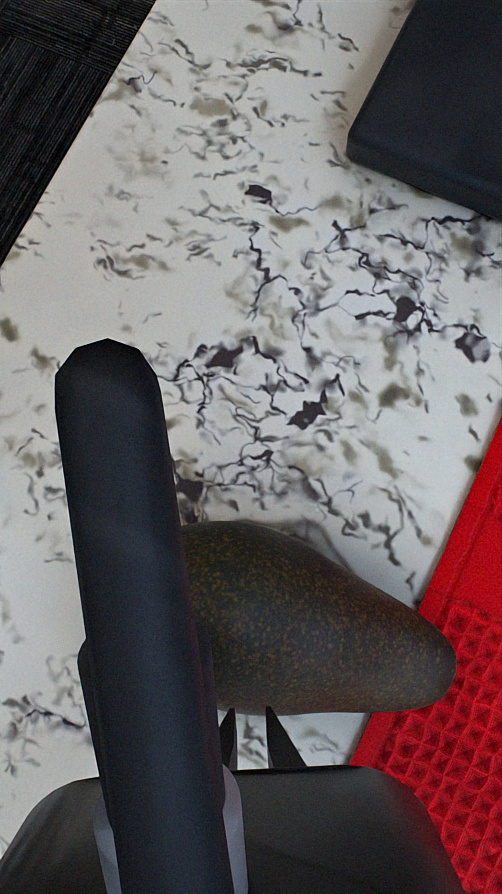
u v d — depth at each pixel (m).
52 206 0.323
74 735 0.278
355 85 0.327
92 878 0.061
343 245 0.312
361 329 0.304
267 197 0.319
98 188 0.324
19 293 0.316
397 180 0.317
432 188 0.305
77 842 0.067
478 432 0.293
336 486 0.292
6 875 0.064
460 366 0.299
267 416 0.299
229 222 0.317
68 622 0.287
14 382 0.308
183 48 0.336
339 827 0.068
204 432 0.299
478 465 0.291
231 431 0.299
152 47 0.337
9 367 0.309
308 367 0.302
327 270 0.310
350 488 0.292
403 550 0.286
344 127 0.323
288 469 0.294
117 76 0.335
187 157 0.325
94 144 0.329
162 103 0.331
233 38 0.336
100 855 0.053
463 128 0.296
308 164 0.321
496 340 0.300
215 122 0.327
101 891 0.059
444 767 0.266
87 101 1.316
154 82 0.333
